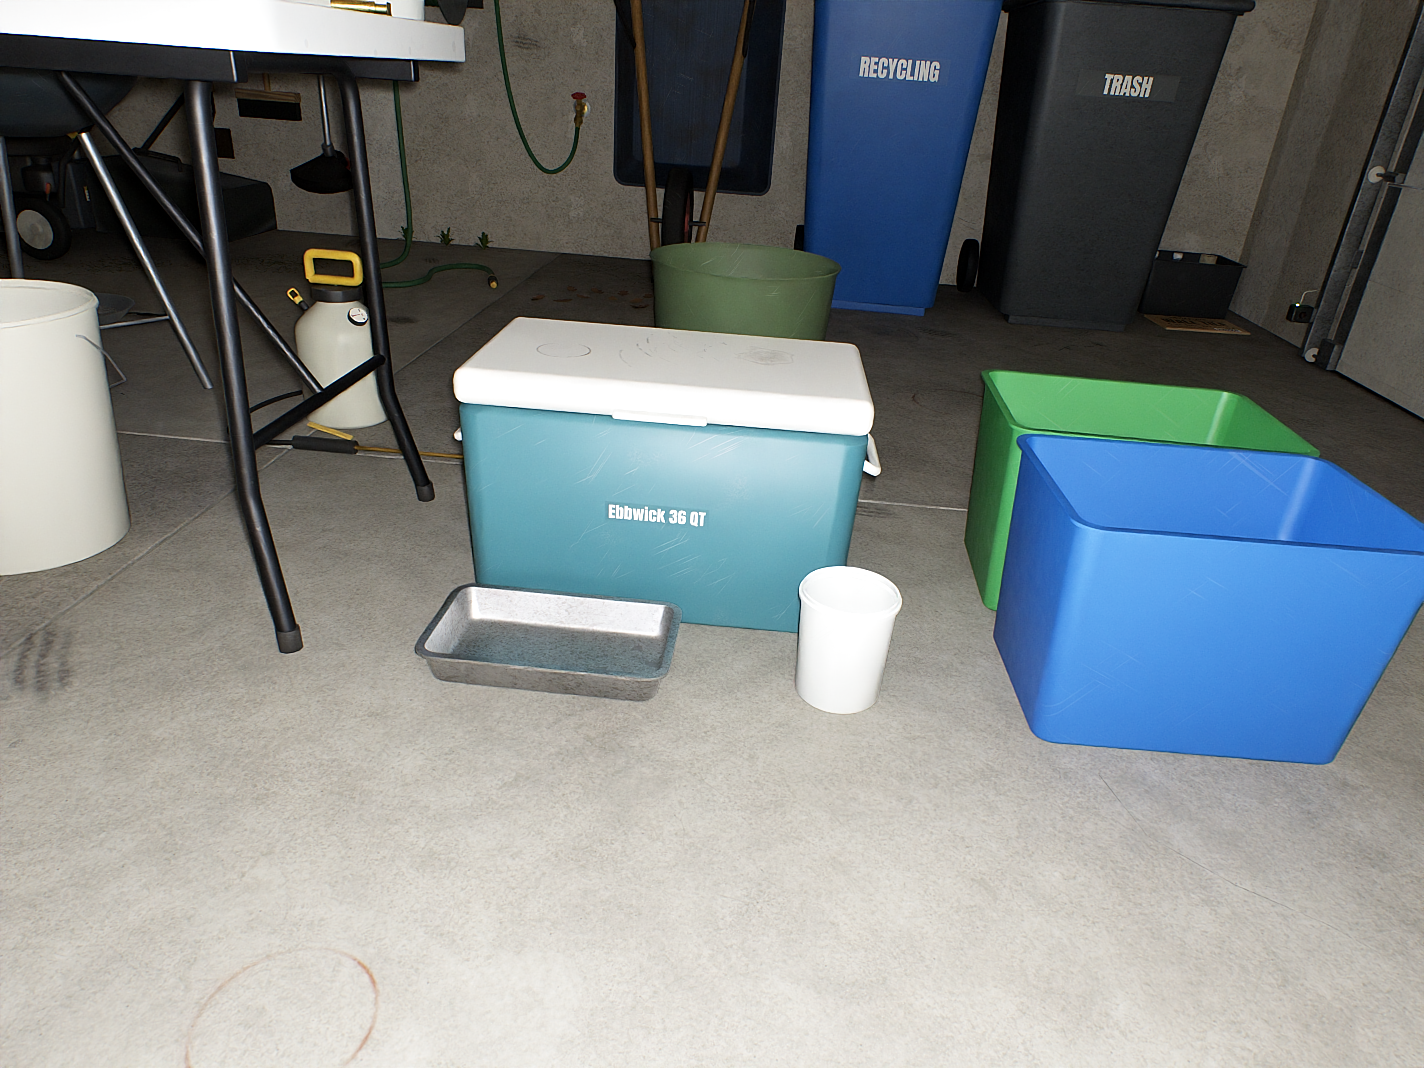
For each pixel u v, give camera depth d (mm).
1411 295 2567
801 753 1102
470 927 852
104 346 2335
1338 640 1055
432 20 3543
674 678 1221
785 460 1213
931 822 1013
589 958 831
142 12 851
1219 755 1143
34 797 960
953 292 3668
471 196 3813
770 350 1369
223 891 870
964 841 990
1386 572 1010
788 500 1239
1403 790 1113
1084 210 3029
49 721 1066
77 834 920
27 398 1255
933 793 1055
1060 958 864
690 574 1302
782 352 1364
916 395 2411
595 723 1127
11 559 1329
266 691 1141
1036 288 3158
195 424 1908
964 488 1869
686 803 1015
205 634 1241
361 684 1166
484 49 3572
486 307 2967
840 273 3196
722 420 1196
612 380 1193
